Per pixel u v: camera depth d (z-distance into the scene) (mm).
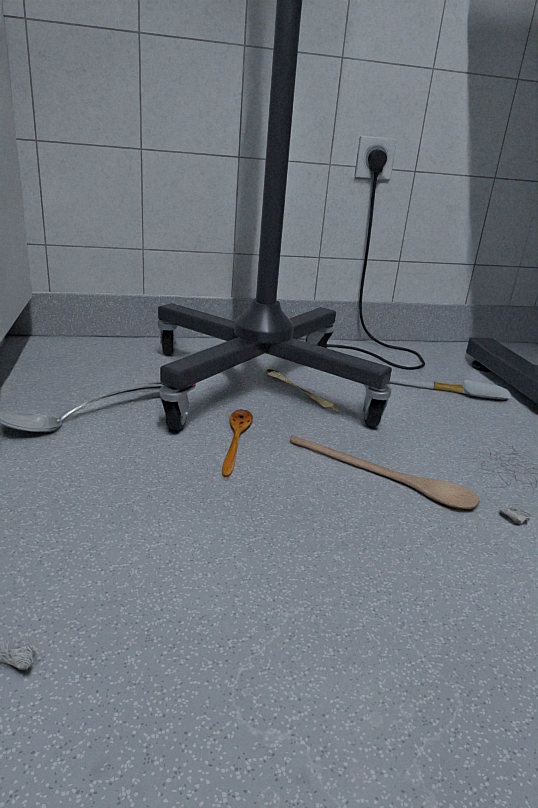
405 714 493
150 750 447
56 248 1195
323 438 937
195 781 428
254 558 659
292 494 783
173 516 717
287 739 464
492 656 558
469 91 1214
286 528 714
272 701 494
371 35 1132
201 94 1121
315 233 1285
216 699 491
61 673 502
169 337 1184
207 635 553
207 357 909
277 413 1008
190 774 432
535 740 481
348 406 1059
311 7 1092
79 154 1126
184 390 871
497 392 1166
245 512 737
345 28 1118
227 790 424
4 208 965
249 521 721
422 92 1197
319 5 1093
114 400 1001
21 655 498
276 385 1121
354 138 1212
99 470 797
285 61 841
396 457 900
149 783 424
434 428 1005
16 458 808
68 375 1082
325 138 1201
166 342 1183
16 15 1012
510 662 553
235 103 1139
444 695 514
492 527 752
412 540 713
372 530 725
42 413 936
